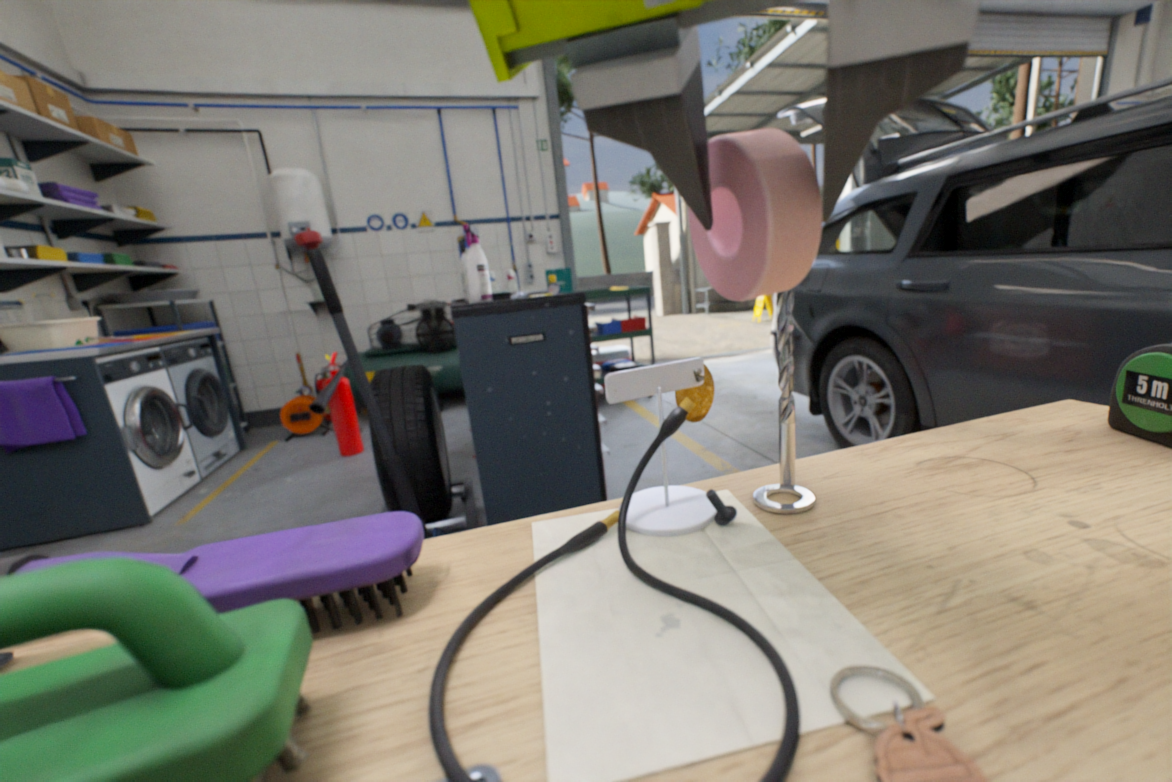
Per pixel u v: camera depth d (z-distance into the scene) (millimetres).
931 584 226
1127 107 1681
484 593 250
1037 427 398
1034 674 176
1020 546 248
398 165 4400
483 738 170
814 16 5164
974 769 140
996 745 153
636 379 290
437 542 305
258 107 3982
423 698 189
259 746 132
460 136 4496
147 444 2690
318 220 4041
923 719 154
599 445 1966
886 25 145
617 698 180
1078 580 221
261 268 4256
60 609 127
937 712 156
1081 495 290
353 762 166
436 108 4338
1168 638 187
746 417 3539
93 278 3341
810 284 2798
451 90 4352
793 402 324
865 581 233
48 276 2843
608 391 284
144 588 135
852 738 158
